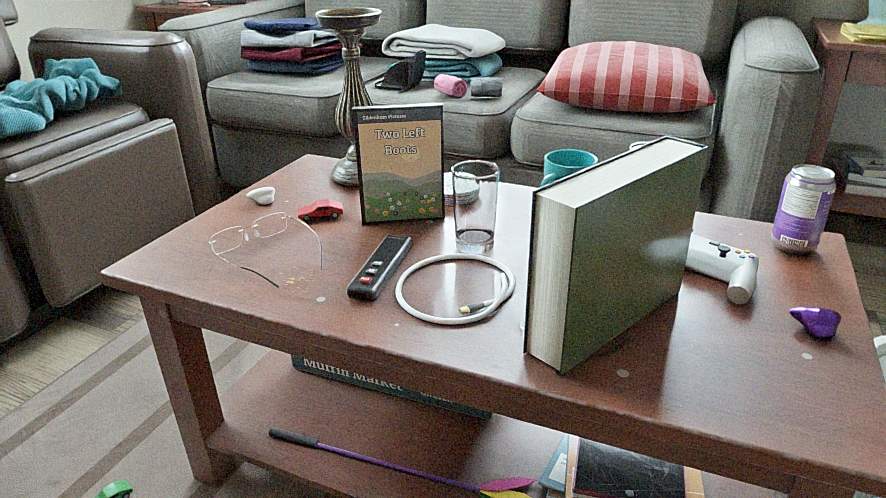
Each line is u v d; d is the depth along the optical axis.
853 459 0.558
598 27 1.931
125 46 1.645
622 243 0.658
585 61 1.552
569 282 0.614
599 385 0.657
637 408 0.625
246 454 1.010
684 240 0.765
